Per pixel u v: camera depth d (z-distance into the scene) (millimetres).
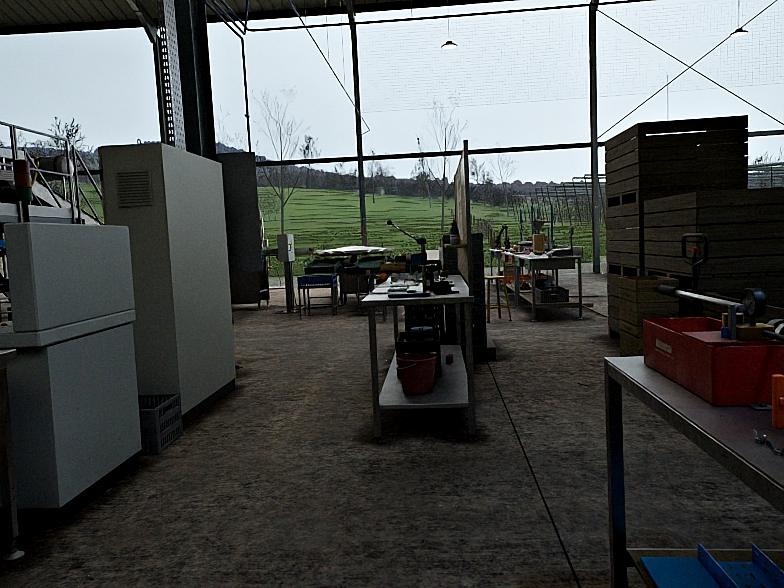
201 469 3641
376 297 4065
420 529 2762
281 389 5526
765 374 1350
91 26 18865
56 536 2893
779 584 1707
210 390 5018
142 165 4334
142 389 4459
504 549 2558
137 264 4391
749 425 1232
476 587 2296
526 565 2430
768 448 1105
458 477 3329
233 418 4676
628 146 6412
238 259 6072
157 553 2674
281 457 3772
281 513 2994
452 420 4355
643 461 3448
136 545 2757
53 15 18539
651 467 3359
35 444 2943
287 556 2585
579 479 3235
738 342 1378
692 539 2584
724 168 6071
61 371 3002
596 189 18040
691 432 1284
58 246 3019
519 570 2397
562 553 2509
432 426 4239
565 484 3179
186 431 4408
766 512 2802
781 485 956
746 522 2715
